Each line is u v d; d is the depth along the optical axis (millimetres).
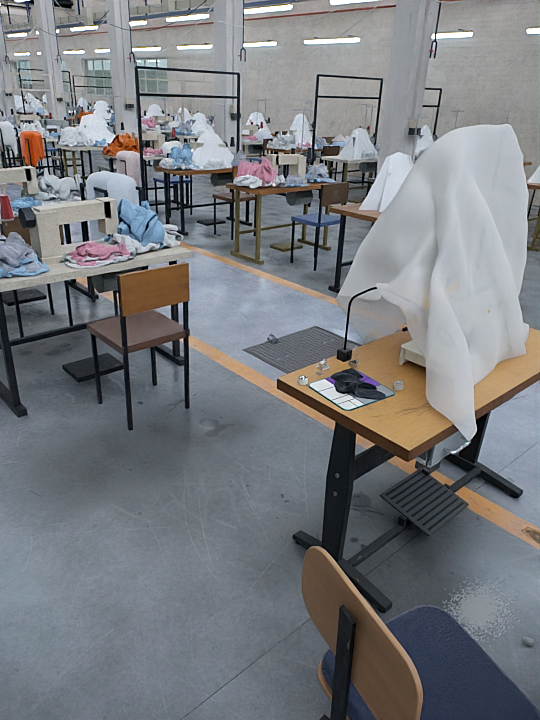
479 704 1215
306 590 1152
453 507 2374
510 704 1218
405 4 6531
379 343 2232
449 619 1408
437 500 2396
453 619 1410
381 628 912
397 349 2185
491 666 1297
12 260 2815
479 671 1284
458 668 1289
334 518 2048
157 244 3339
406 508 2330
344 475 1944
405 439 1613
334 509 2034
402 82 6811
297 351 3946
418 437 1625
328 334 4245
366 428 1666
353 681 1030
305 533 2263
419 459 2749
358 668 1004
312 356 3880
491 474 2648
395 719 918
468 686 1251
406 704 881
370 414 1732
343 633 1003
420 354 1972
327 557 1046
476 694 1235
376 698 963
